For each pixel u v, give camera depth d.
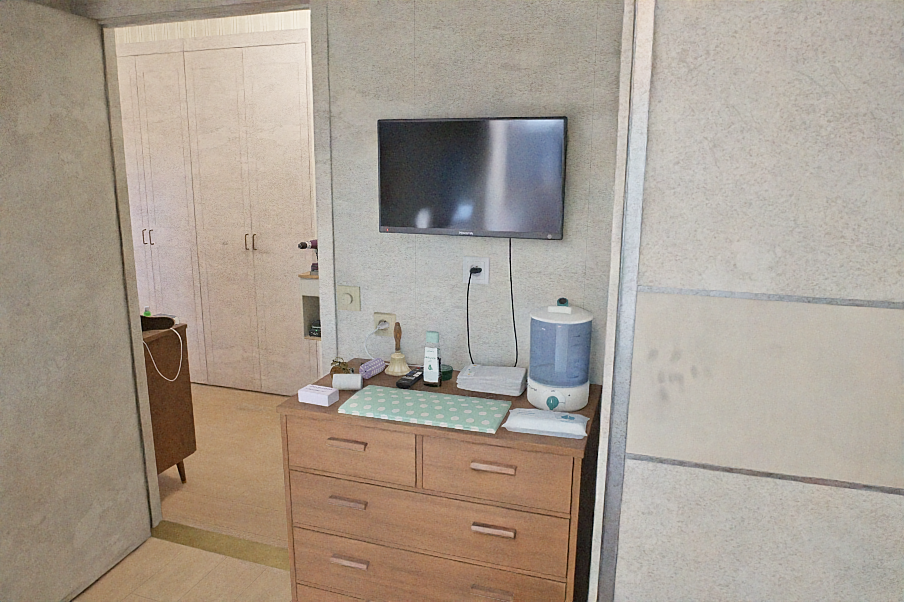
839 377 1.131
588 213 1.795
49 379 2.070
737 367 1.185
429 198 1.814
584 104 1.739
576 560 1.534
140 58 4.056
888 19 1.000
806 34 1.041
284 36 3.706
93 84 2.173
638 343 1.235
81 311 2.187
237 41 3.810
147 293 4.427
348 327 2.118
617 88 1.704
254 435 3.618
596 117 1.736
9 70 1.856
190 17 2.123
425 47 1.847
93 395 2.260
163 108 4.076
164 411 2.848
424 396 1.725
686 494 1.265
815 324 1.127
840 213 1.079
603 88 1.715
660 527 1.296
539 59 1.753
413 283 2.011
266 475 3.154
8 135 1.869
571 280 1.849
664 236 1.180
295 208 3.912
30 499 2.017
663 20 1.107
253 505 2.873
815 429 1.162
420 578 1.662
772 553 1.233
